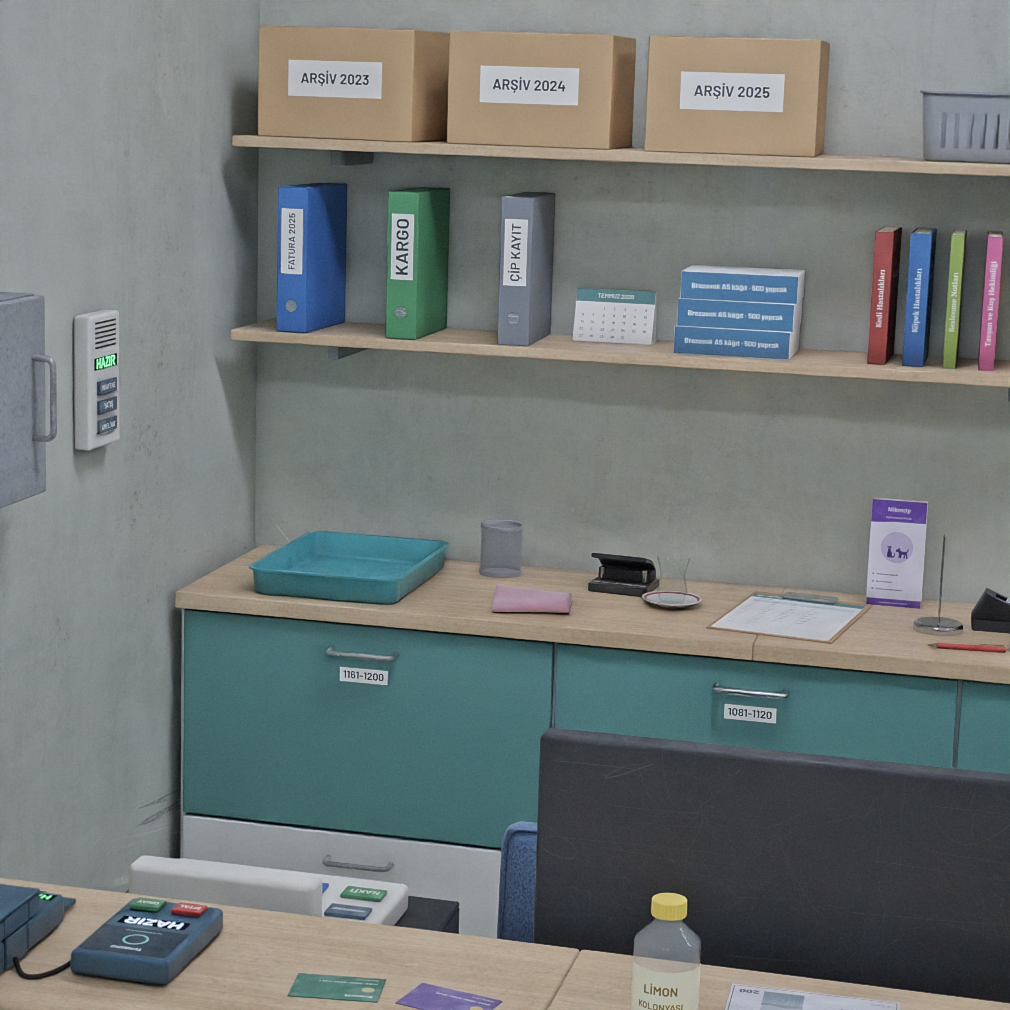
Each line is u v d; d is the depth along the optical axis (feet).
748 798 7.339
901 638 12.648
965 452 13.481
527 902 9.270
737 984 7.006
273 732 13.263
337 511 14.533
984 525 13.530
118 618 12.595
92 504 12.130
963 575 13.613
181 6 12.830
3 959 6.885
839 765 7.253
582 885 7.534
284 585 13.161
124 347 12.393
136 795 13.053
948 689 12.231
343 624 13.036
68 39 11.416
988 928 7.218
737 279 12.954
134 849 13.086
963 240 12.636
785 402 13.694
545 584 13.727
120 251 12.243
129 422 12.539
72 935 7.238
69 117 11.493
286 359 14.437
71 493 11.855
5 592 11.179
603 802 7.465
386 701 13.052
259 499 14.652
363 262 14.196
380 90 13.132
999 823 7.150
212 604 13.172
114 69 11.992
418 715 13.019
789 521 13.817
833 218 13.430
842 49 13.247
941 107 12.425
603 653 12.677
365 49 13.114
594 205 13.771
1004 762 12.226
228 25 13.568
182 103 12.950
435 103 13.513
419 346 13.339
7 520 11.140
